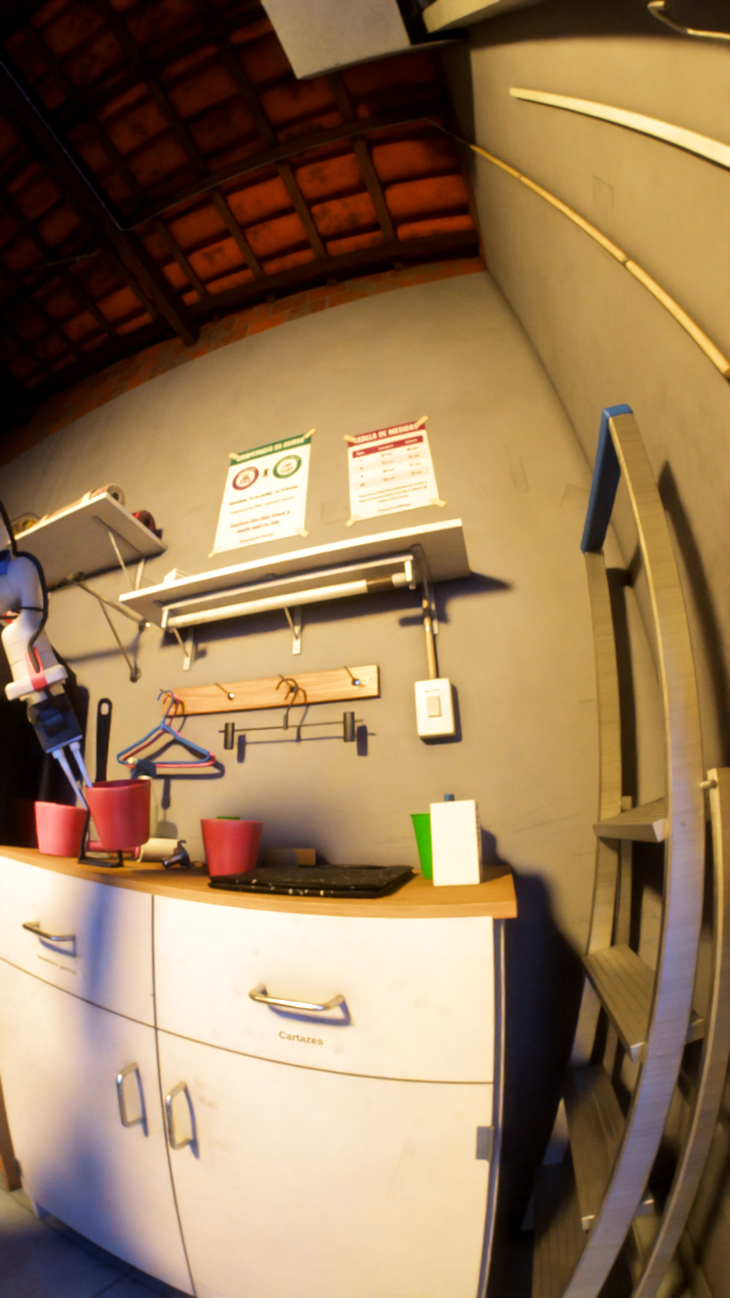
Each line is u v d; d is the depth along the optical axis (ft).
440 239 4.946
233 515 4.445
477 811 1.993
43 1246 0.774
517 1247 1.143
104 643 4.396
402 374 4.547
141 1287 0.719
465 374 4.262
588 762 2.624
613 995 1.356
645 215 1.226
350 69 2.833
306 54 1.786
